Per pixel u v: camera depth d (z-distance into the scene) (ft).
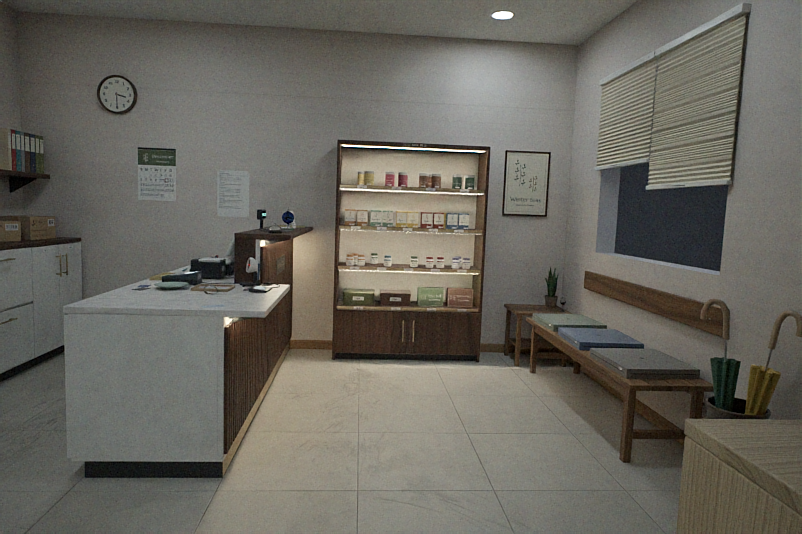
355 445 8.922
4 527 6.367
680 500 2.596
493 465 8.393
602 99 12.815
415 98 14.400
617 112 12.057
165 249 14.344
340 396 11.219
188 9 12.951
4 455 8.133
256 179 14.325
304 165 14.375
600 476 8.164
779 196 7.400
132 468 7.598
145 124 13.990
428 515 6.946
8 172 12.167
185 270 11.603
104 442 7.501
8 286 11.151
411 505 7.168
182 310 7.393
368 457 8.507
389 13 12.725
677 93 9.739
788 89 7.299
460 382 12.437
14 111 13.504
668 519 7.059
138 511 6.796
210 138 14.138
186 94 13.986
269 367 11.220
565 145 14.807
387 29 13.858
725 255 8.458
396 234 14.692
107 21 13.676
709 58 8.887
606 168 12.421
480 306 14.020
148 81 13.889
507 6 12.031
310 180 14.425
